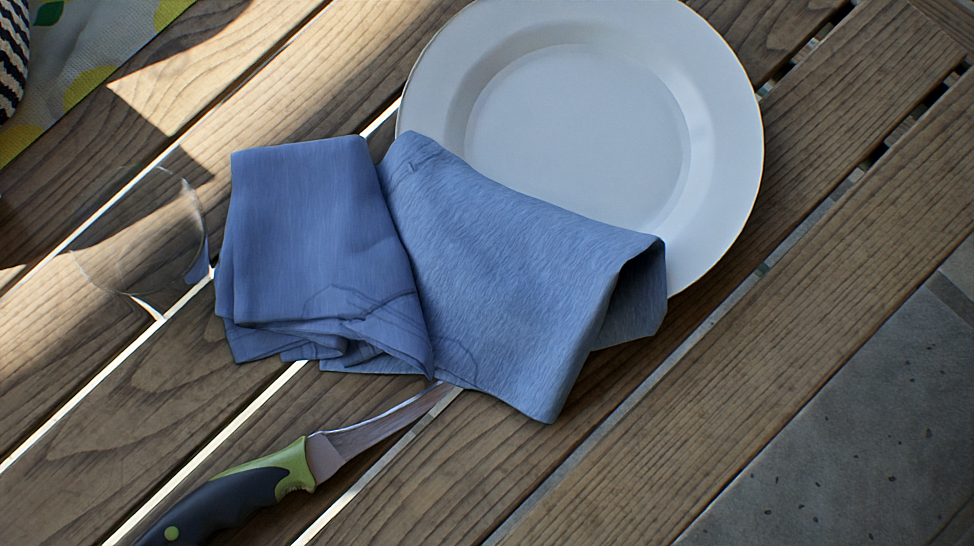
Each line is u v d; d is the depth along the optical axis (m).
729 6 1.068
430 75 1.034
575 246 0.976
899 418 1.722
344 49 1.061
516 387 0.991
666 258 1.003
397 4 1.069
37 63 1.058
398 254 0.998
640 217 1.024
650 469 0.986
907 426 1.720
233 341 1.006
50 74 1.056
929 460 1.710
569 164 1.034
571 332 0.973
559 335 0.977
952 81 1.331
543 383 0.983
